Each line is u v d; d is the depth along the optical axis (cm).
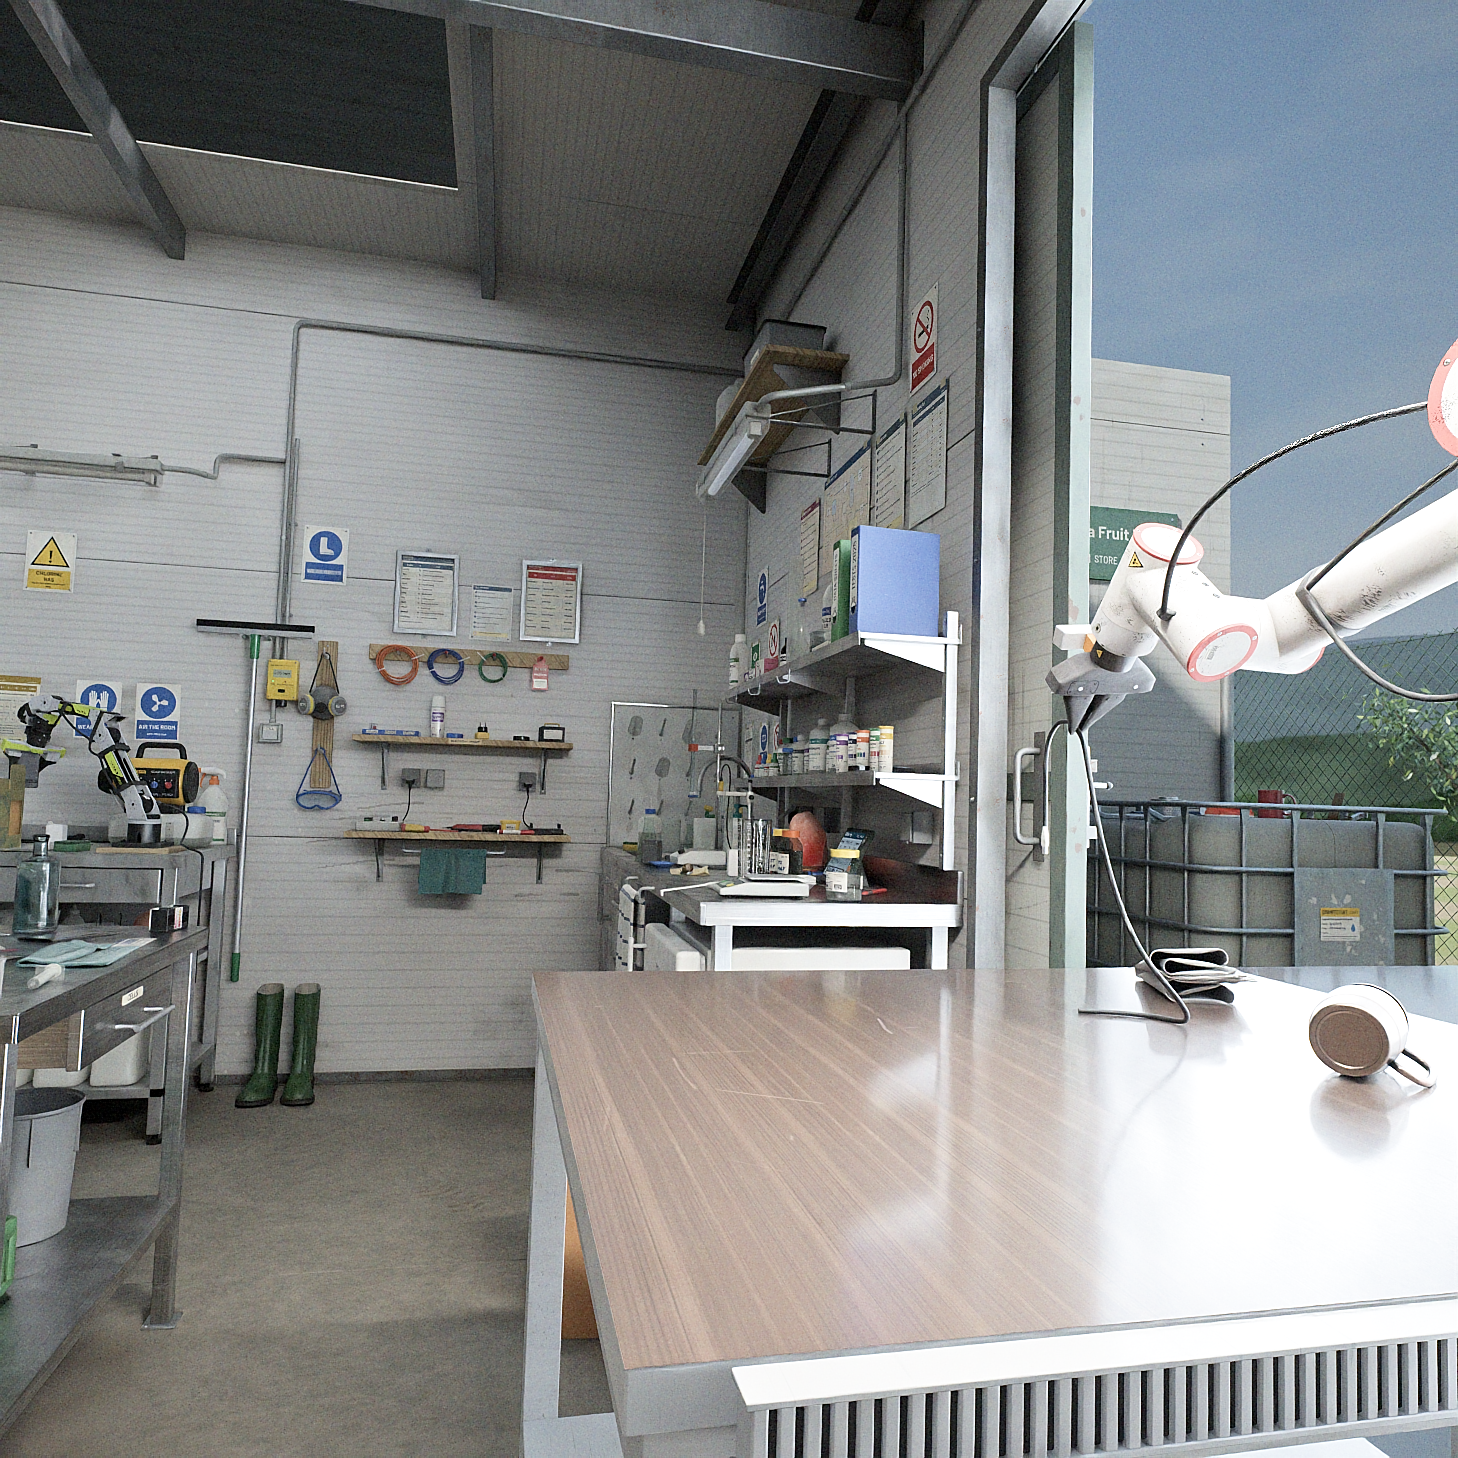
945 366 238.8
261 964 384.9
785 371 313.5
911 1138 81.9
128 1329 209.0
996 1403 48.5
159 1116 316.4
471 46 275.4
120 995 171.7
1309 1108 93.8
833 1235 63.1
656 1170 73.2
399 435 406.2
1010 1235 63.9
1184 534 100.9
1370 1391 53.1
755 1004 133.7
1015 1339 52.1
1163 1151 80.7
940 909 215.2
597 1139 79.4
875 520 279.0
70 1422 178.2
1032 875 210.6
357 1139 326.1
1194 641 110.4
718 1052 107.8
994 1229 64.8
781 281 396.0
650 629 423.1
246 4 284.4
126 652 381.0
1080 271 205.2
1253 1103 94.9
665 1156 76.1
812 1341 50.6
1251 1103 94.9
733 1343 50.2
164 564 386.0
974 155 228.2
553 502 417.6
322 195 368.0
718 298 434.7
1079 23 208.4
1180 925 341.2
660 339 430.9
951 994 145.1
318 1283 230.8
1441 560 98.0
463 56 296.2
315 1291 227.1
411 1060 394.2
